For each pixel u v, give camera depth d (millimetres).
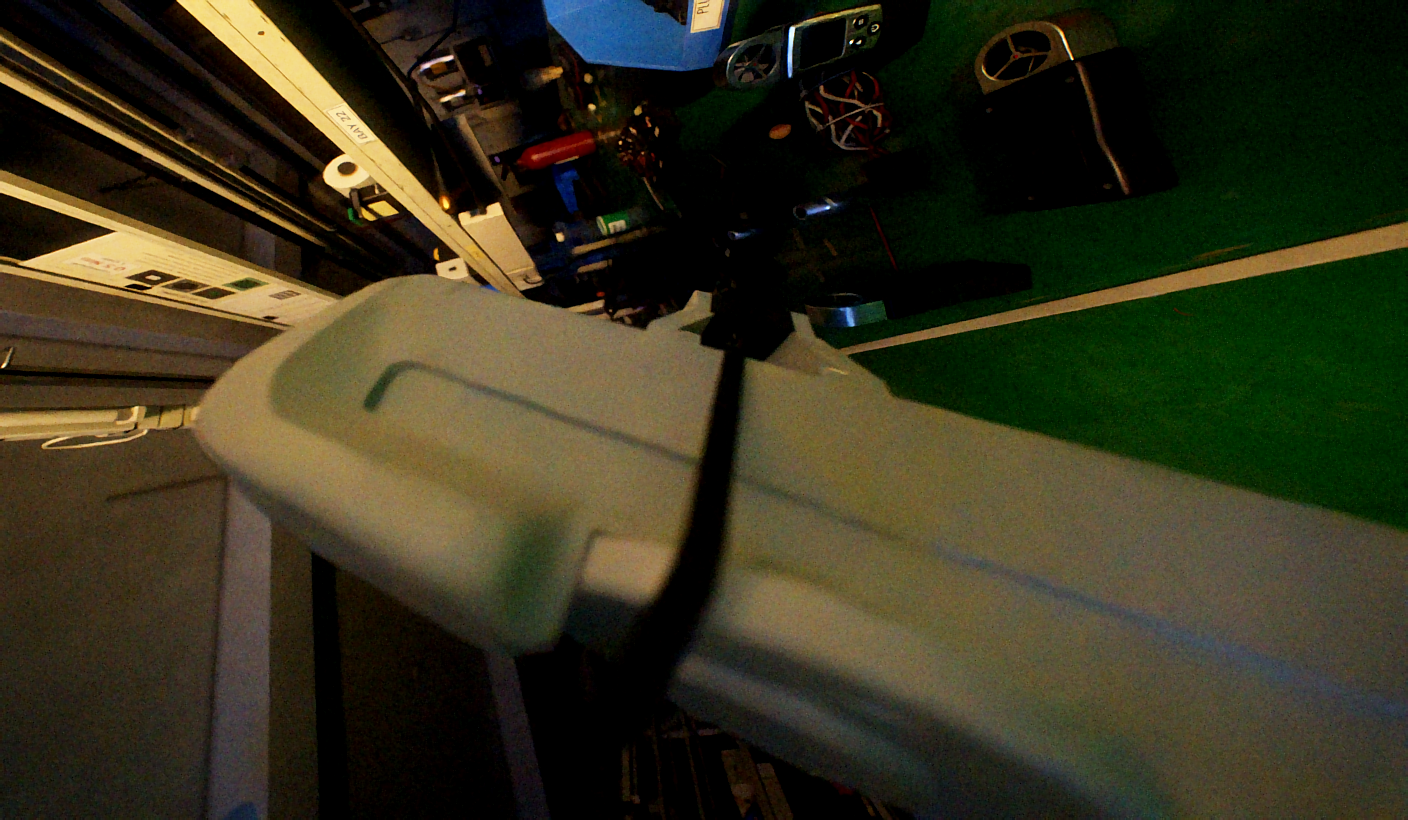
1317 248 163
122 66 2756
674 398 74
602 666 6825
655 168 767
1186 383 791
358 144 518
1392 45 134
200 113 3224
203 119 3283
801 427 69
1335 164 152
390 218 5274
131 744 1508
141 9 2478
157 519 1882
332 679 2352
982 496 59
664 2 515
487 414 70
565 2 609
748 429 68
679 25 508
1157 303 781
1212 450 796
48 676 1395
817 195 429
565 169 1767
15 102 1687
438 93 3353
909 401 78
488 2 2829
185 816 1561
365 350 79
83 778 1373
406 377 77
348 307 88
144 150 824
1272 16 151
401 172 590
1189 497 61
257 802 1592
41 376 588
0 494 1466
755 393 76
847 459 64
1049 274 256
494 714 3648
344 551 51
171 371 2231
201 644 1838
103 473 1767
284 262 3107
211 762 1688
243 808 1594
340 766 2186
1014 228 264
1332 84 146
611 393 74
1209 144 177
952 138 277
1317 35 145
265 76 404
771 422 70
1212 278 192
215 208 3059
